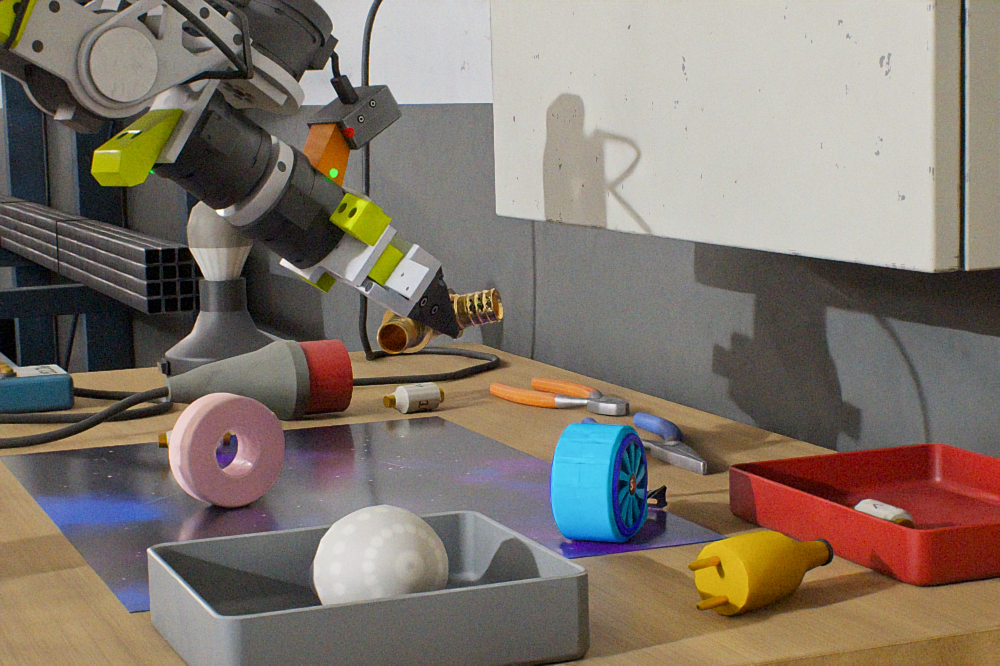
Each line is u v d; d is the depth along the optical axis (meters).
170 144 1.121
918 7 0.927
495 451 1.375
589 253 1.757
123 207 3.743
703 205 1.142
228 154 1.130
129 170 1.115
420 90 2.142
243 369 1.504
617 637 0.905
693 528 1.120
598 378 1.758
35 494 1.267
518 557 0.942
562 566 0.893
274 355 1.515
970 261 0.941
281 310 2.738
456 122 2.046
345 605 0.823
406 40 2.173
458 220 2.061
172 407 1.615
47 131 4.518
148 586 1.020
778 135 1.057
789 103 1.044
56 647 0.913
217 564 0.953
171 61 1.101
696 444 1.386
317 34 1.176
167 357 1.771
